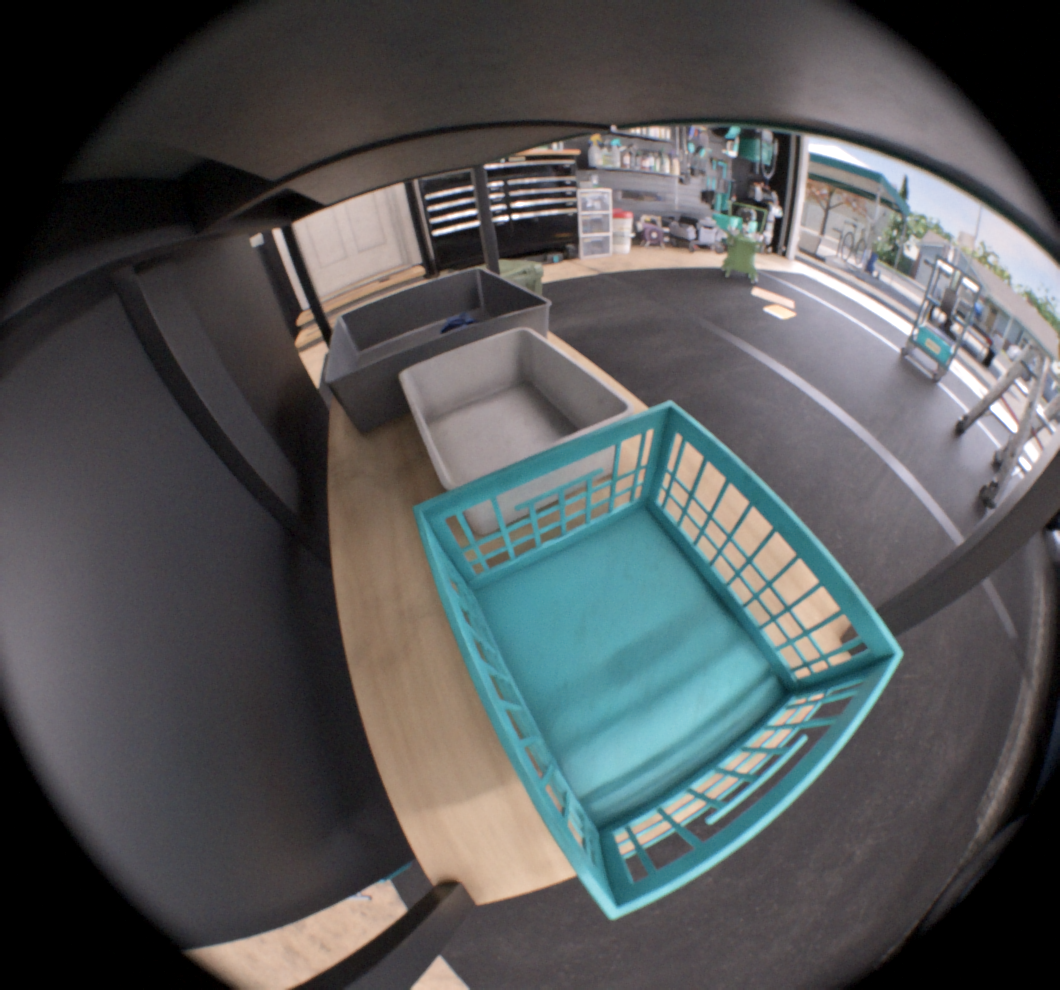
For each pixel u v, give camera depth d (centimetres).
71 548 7.0
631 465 56.7
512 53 7.9
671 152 193.6
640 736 30.5
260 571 38.4
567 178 171.2
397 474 60.3
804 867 20.9
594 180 189.9
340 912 20.1
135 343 16.9
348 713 42.5
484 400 71.8
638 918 22.9
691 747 28.7
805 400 100.2
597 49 7.4
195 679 17.5
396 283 198.8
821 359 121.2
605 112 22.4
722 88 9.8
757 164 221.0
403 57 5.9
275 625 36.5
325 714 36.6
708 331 135.4
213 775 12.5
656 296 166.5
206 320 34.4
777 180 234.9
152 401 21.1
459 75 10.1
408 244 199.9
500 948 19.4
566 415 65.8
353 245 189.4
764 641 33.0
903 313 227.4
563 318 148.9
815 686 25.3
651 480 45.5
